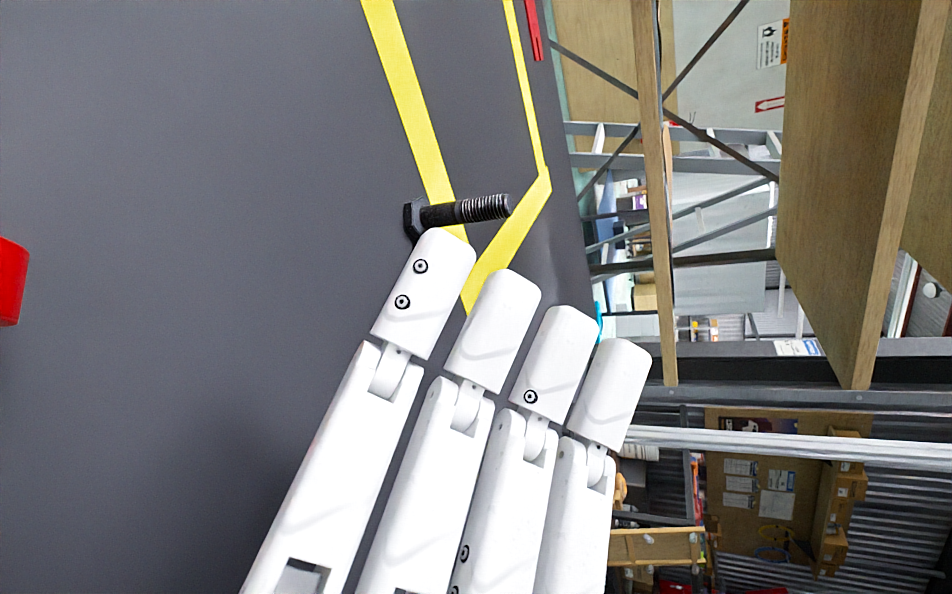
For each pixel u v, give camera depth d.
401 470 0.092
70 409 0.120
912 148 0.677
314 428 0.199
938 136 1.139
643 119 0.778
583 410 0.114
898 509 3.928
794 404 3.697
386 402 0.087
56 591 0.115
